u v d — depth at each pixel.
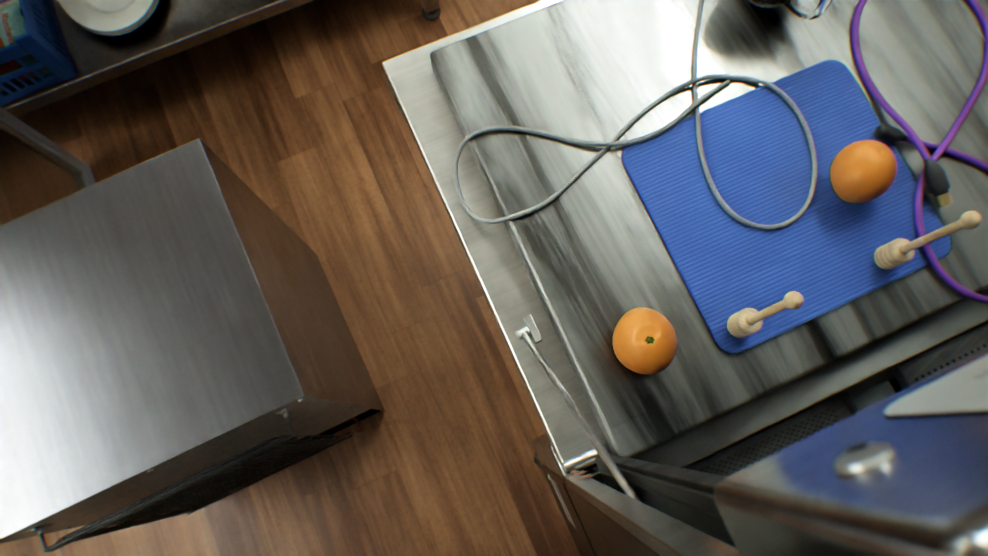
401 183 1.521
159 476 0.879
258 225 1.004
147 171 0.878
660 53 0.589
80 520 0.918
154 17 1.333
